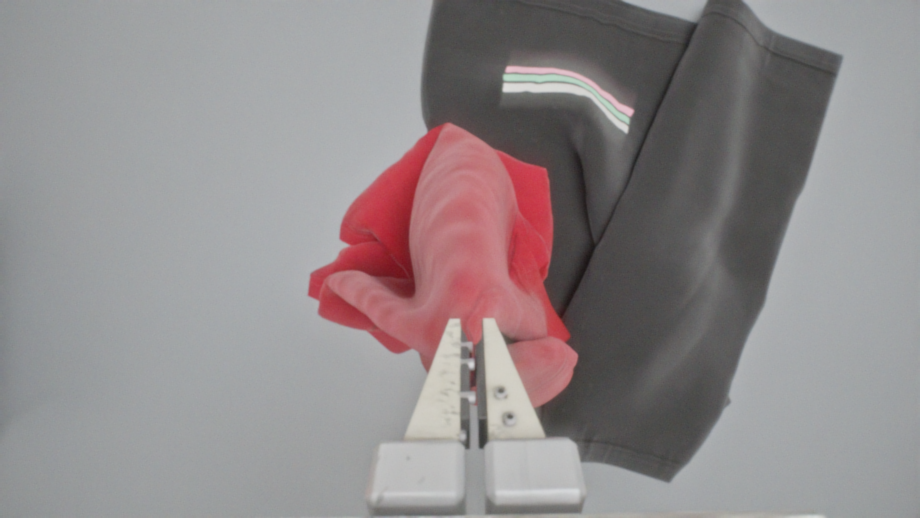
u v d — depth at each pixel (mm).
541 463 81
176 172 363
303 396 362
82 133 362
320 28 369
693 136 346
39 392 357
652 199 338
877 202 377
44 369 358
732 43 350
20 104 361
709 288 351
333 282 288
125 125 363
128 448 358
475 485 364
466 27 367
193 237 363
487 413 95
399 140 368
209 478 359
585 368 338
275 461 361
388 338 361
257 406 361
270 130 366
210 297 362
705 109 348
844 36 380
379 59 369
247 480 360
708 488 369
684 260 341
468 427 96
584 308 338
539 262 340
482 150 293
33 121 361
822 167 377
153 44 365
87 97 363
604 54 369
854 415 373
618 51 370
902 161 379
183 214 363
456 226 170
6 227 359
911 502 373
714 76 348
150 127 364
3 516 355
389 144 368
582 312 339
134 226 362
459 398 96
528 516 68
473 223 172
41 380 358
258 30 367
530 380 178
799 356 373
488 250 155
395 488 78
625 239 335
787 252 375
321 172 366
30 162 361
